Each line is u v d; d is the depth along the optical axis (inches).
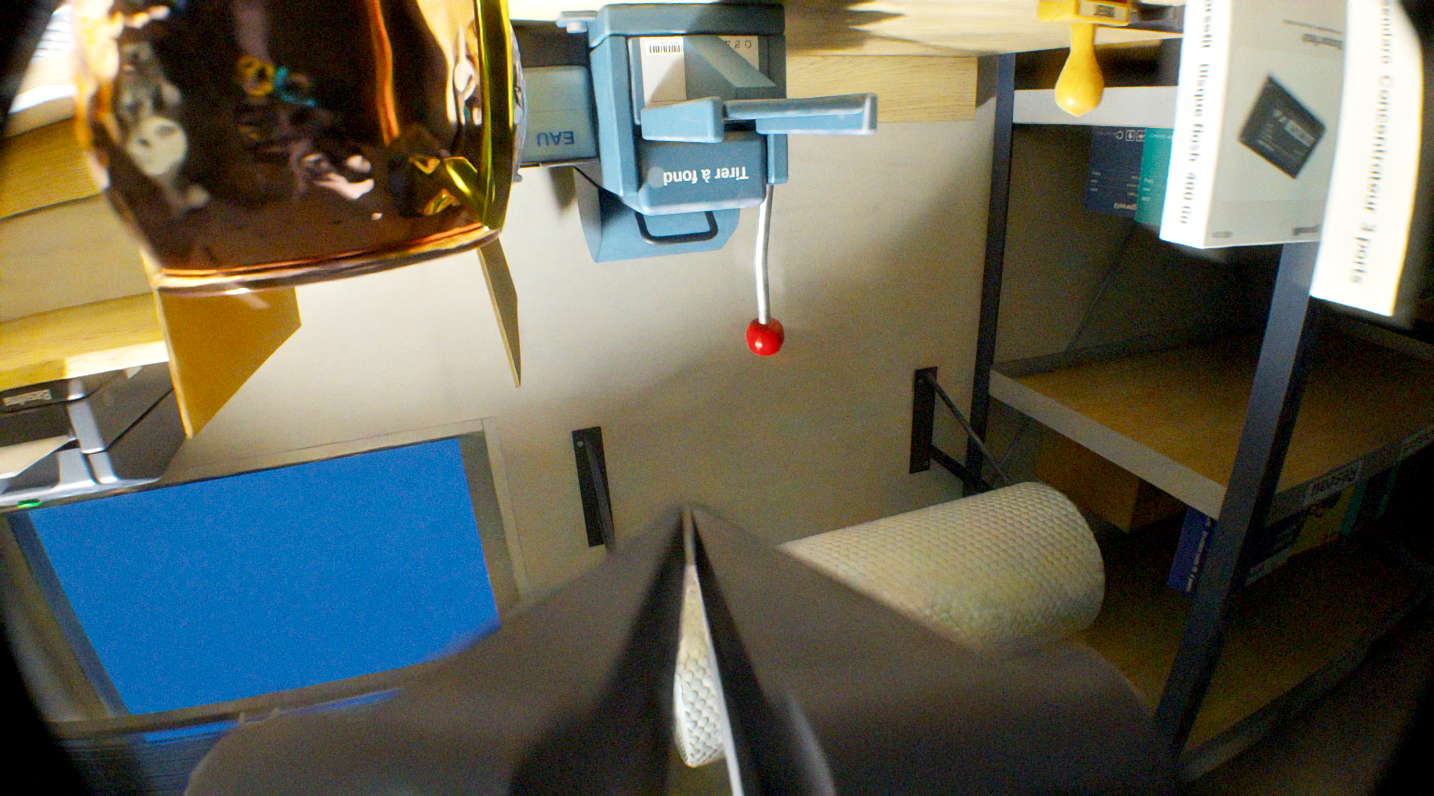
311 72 4.18
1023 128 38.34
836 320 38.62
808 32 23.34
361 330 30.46
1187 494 29.27
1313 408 36.78
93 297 25.94
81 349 18.56
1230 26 10.97
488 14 3.99
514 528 36.40
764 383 38.48
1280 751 48.65
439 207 4.99
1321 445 32.58
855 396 40.89
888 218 37.46
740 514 41.09
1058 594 28.12
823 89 32.78
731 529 3.57
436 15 4.71
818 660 2.13
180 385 16.75
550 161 18.85
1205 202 12.23
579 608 2.66
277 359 29.59
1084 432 34.99
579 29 16.89
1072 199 41.26
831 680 1.99
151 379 23.24
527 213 31.17
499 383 33.47
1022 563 27.99
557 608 2.67
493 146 4.34
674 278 34.59
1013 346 43.69
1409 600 40.25
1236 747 41.80
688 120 12.87
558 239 32.04
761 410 39.04
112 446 20.09
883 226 37.53
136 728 31.06
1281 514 27.34
